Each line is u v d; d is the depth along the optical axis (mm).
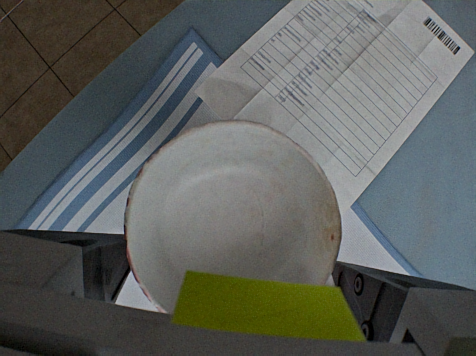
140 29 1113
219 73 208
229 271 157
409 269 203
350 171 206
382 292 96
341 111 209
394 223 206
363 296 107
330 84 210
